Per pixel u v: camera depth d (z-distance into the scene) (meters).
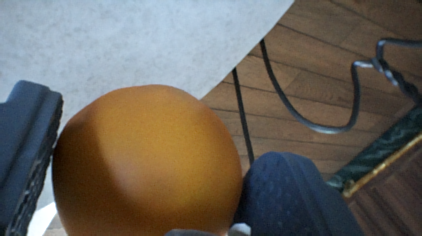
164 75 0.201
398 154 2.218
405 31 1.672
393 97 2.118
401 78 0.492
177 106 0.102
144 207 0.093
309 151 2.227
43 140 0.079
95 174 0.095
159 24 0.175
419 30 1.710
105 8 0.159
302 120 0.533
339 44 1.552
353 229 0.088
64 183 0.100
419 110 2.296
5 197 0.064
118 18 0.165
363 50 1.654
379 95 2.034
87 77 0.182
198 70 0.209
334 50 1.570
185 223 0.096
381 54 0.510
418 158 2.310
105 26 0.165
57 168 0.104
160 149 0.094
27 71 0.167
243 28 0.199
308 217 0.089
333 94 1.837
